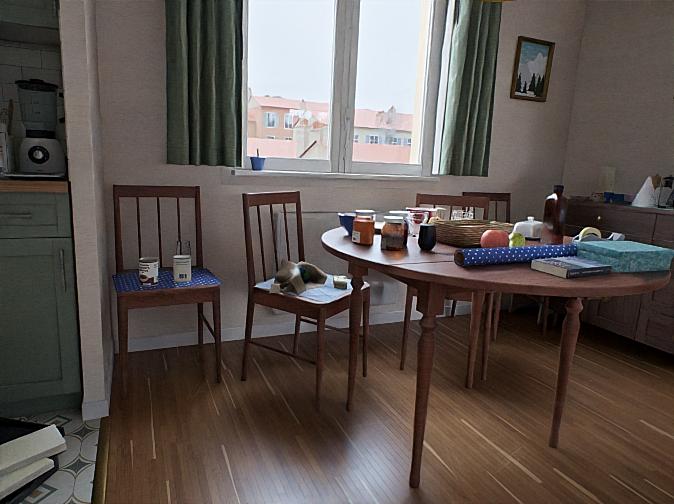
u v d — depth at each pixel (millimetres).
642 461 1637
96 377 1726
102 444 1588
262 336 2627
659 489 1494
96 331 1695
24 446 1286
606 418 1916
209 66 2096
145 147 2204
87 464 1487
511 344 2689
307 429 1738
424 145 2813
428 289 1303
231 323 2547
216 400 1916
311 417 1821
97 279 1662
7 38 1882
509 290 1066
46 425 1460
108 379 1909
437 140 2738
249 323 2024
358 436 1709
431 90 2758
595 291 1069
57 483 1396
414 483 1441
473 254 1209
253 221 2486
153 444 1606
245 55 2295
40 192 1566
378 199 2769
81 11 1490
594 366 2433
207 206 2373
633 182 2876
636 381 2277
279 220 2450
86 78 1531
